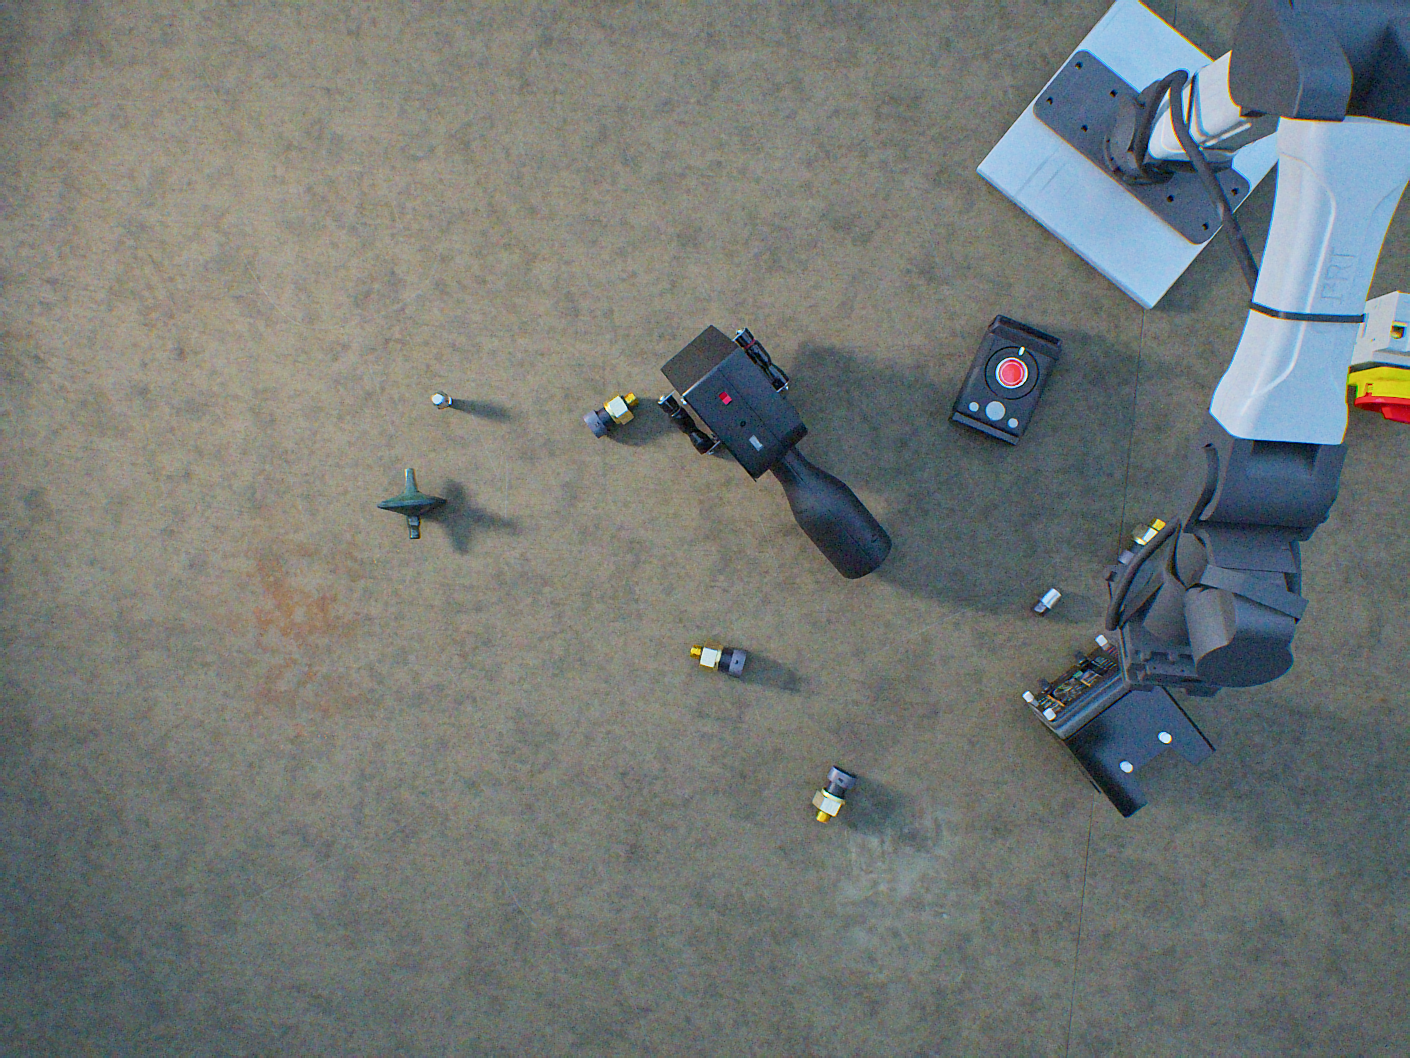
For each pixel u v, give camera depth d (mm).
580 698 1099
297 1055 1131
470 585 1099
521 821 1108
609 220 1075
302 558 1107
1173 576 781
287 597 1109
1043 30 1046
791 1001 1102
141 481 1112
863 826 1090
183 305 1101
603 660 1096
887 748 1085
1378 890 1067
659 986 1108
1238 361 695
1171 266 1037
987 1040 1094
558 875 1108
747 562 1084
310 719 1114
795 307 1070
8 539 1121
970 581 1074
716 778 1095
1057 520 1067
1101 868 1080
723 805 1096
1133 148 919
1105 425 1060
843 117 1059
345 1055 1129
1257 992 1078
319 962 1125
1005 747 1079
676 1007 1108
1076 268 1055
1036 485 1066
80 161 1099
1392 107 615
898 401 1069
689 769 1096
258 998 1130
